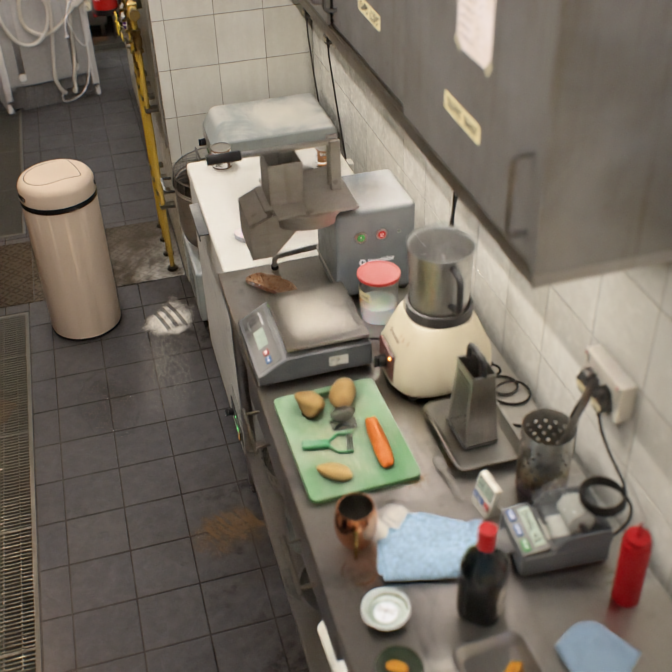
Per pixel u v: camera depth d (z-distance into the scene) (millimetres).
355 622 1802
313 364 2360
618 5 1303
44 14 5773
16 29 5738
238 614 2883
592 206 1490
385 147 3177
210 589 2961
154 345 3992
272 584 2970
